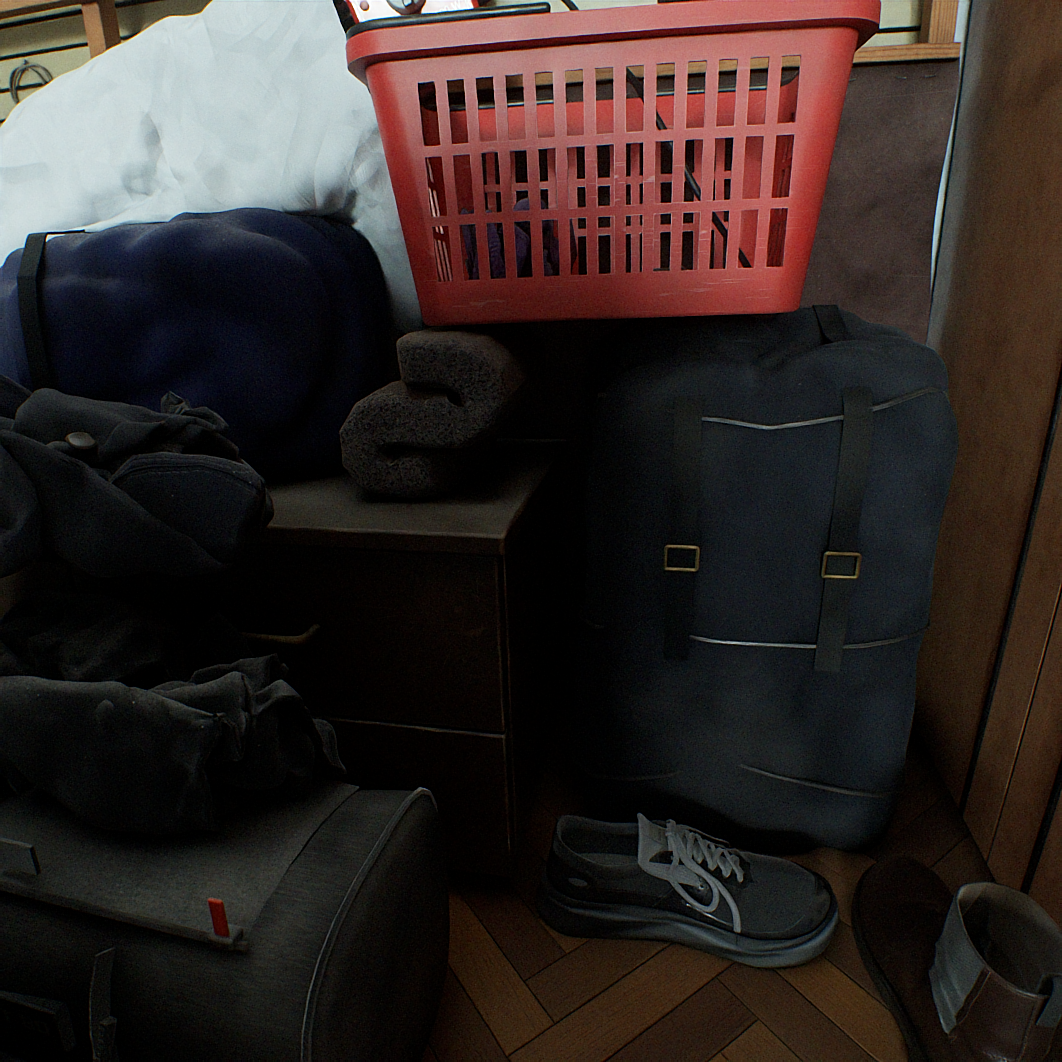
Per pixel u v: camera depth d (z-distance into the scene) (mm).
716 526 675
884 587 674
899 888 682
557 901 708
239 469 498
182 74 652
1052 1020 436
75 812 497
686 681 740
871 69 747
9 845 475
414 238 610
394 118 566
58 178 699
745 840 795
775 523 666
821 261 819
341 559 623
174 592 675
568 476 971
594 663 760
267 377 670
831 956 674
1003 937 538
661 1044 600
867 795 743
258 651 679
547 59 535
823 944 658
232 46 638
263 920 443
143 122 669
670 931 692
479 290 621
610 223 802
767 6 495
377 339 799
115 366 678
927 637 907
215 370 669
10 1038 475
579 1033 612
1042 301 647
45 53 1016
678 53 525
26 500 482
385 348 815
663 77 786
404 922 525
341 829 519
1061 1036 447
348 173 670
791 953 657
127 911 456
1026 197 680
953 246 864
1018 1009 446
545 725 879
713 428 644
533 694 783
